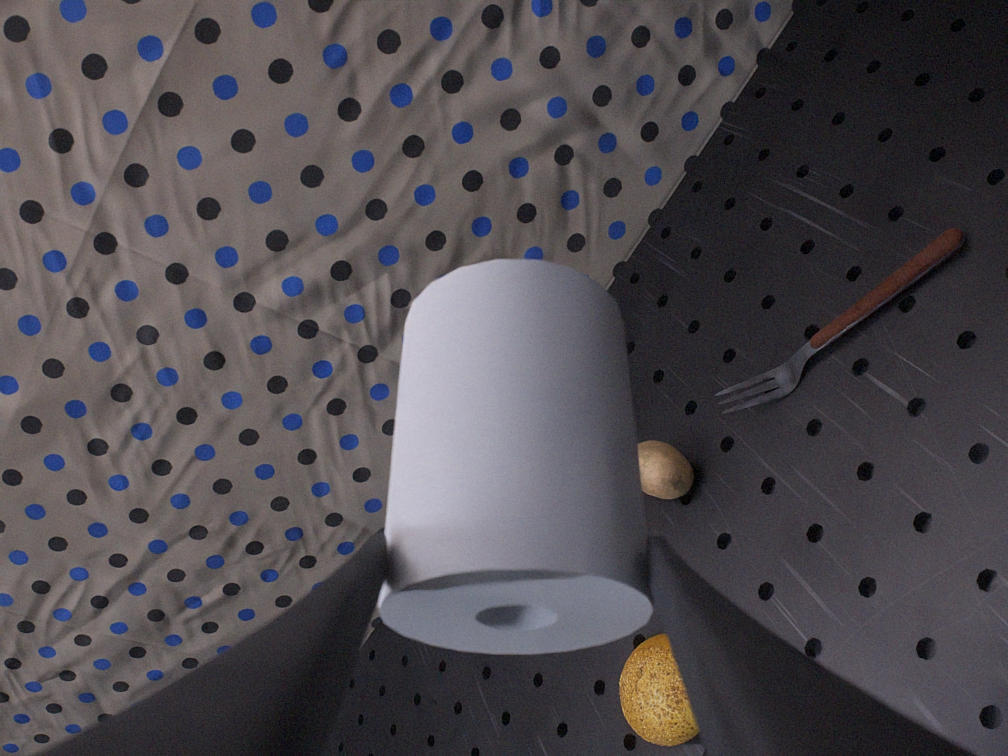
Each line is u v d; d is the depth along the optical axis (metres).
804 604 0.459
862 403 0.476
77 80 0.494
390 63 0.565
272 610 0.796
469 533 0.147
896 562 0.420
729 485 0.540
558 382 0.167
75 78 0.493
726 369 0.581
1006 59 0.460
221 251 0.593
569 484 0.153
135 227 0.560
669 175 0.696
